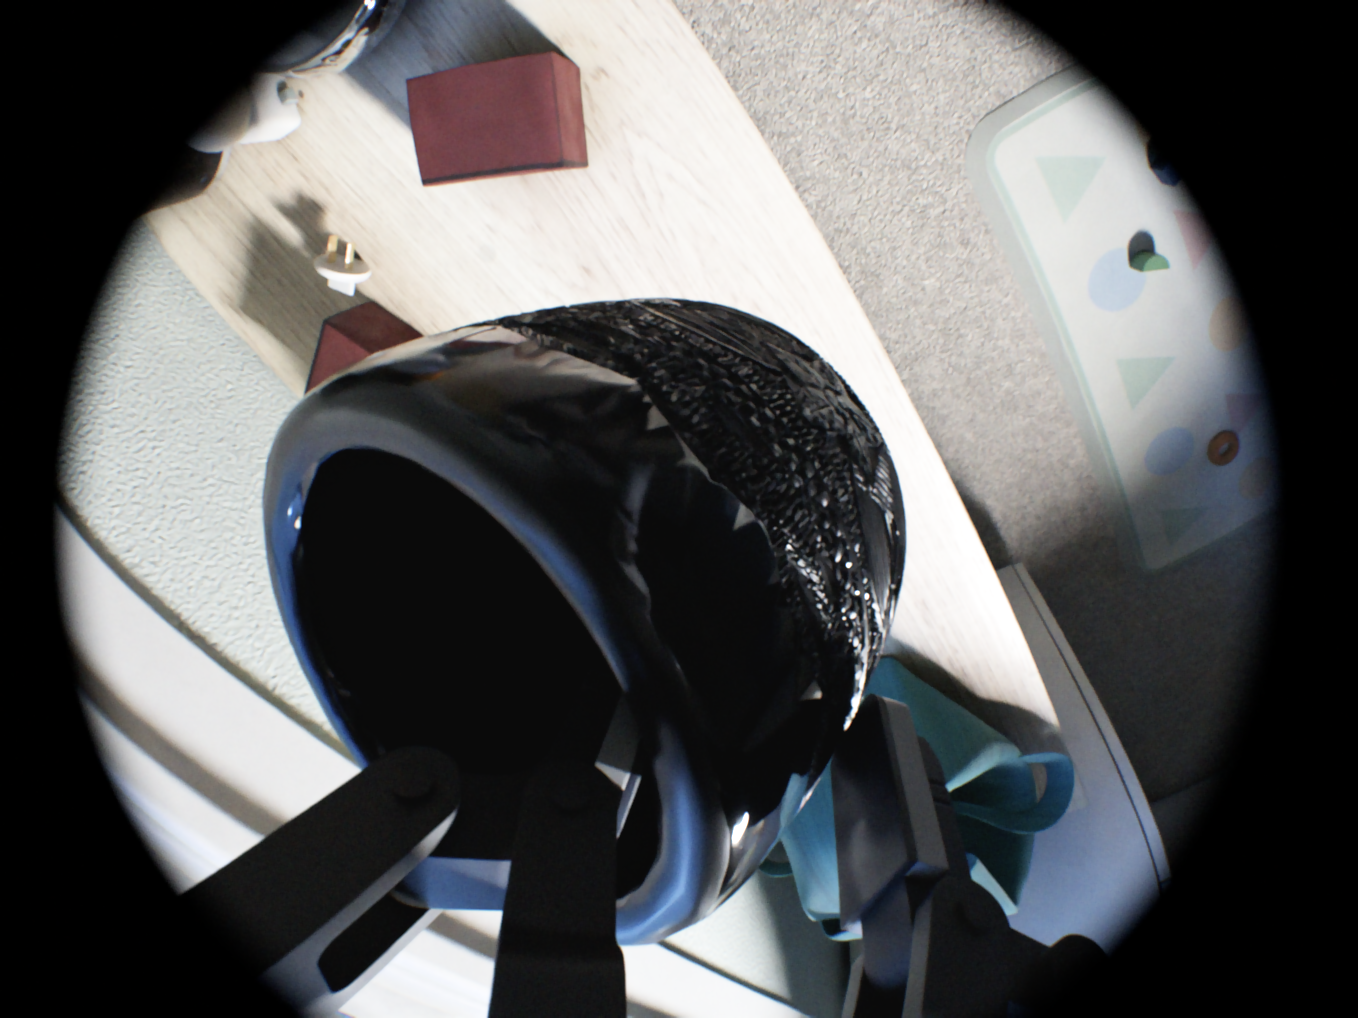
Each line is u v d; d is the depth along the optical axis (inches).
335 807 2.18
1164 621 45.29
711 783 2.80
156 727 9.31
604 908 2.15
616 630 2.67
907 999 2.17
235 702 10.89
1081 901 22.17
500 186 11.57
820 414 4.53
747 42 26.85
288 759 11.30
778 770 3.14
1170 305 30.45
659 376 3.61
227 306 13.97
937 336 34.70
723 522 3.08
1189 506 38.17
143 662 9.61
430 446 2.90
